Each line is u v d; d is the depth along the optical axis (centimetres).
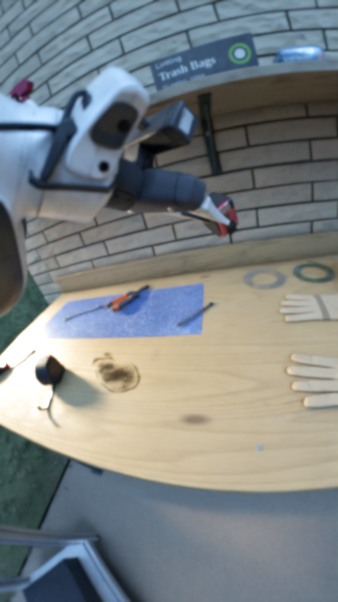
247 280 59.7
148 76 41.7
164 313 57.2
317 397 24.3
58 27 32.5
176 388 35.0
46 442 29.8
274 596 27.7
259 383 30.8
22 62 39.7
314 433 20.8
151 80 42.3
